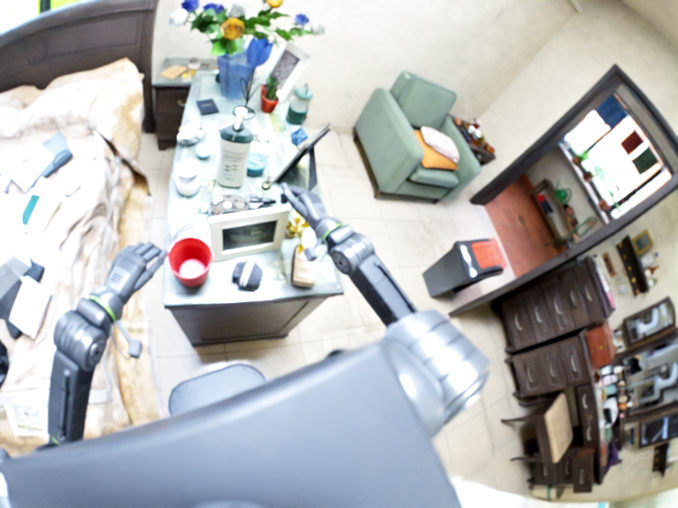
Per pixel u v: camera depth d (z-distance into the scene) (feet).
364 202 6.962
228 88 3.168
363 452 0.410
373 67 6.044
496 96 7.324
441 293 6.032
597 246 5.096
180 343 3.973
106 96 3.044
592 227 9.631
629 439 3.250
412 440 0.450
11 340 1.576
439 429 0.592
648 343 3.410
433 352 0.696
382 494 0.379
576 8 3.481
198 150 2.555
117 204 3.686
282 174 2.770
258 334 4.019
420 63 6.056
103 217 3.188
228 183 2.598
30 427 1.227
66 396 0.724
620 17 2.448
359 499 0.363
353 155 7.686
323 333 5.036
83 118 2.840
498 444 5.221
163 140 5.143
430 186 6.866
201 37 4.230
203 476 0.301
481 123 8.219
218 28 2.109
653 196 2.132
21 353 1.585
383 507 0.366
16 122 2.253
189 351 3.980
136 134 3.775
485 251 5.399
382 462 0.411
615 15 2.563
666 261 3.215
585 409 3.996
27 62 2.028
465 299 6.856
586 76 4.386
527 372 5.583
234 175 2.516
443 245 7.432
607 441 3.397
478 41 5.374
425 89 5.953
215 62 4.709
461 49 5.647
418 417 0.479
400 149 5.781
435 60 5.985
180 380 3.709
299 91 3.067
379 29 5.015
